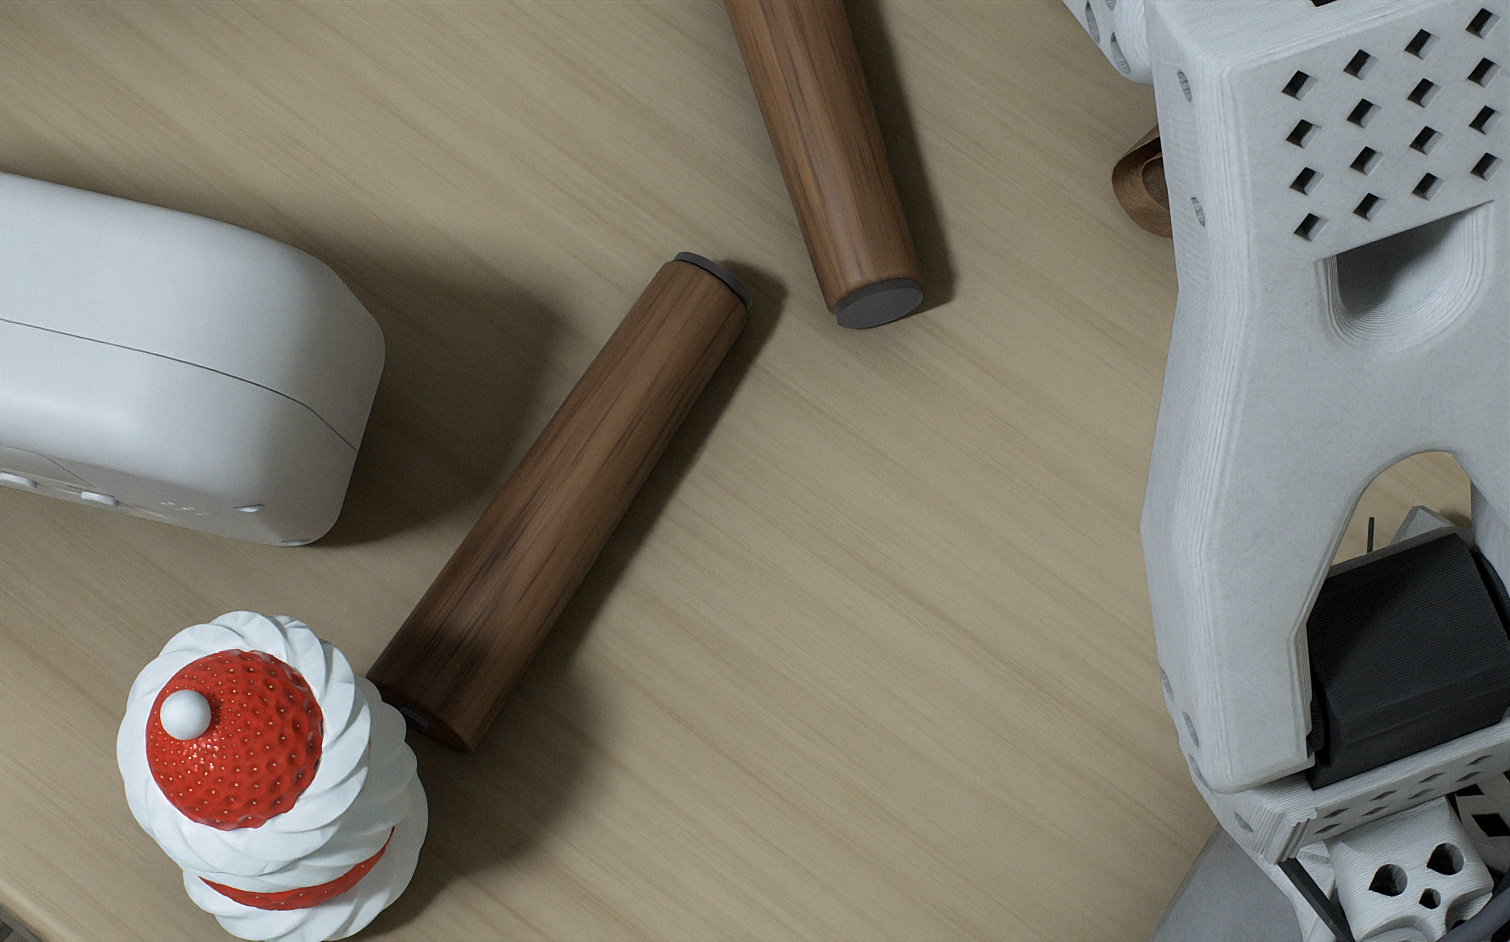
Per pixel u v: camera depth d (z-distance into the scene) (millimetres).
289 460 587
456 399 663
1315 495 460
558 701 643
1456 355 450
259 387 577
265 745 555
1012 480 659
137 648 645
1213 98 409
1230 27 409
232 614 575
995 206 678
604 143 682
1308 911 587
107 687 643
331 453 613
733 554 653
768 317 670
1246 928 613
